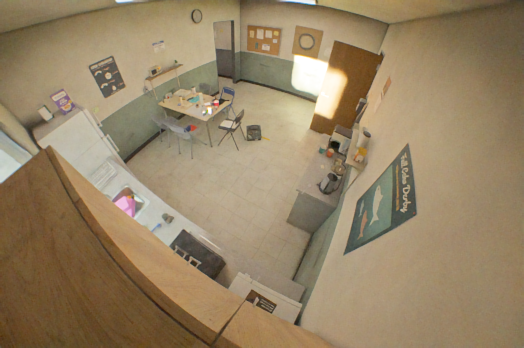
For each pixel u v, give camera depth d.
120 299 0.157
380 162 1.031
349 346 0.417
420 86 0.709
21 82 0.996
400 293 0.367
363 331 0.409
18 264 0.142
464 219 0.269
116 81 2.135
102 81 1.920
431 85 0.590
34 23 0.829
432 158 0.479
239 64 4.987
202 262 1.147
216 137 3.631
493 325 0.125
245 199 2.793
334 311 0.666
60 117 1.331
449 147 0.397
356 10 2.005
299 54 3.996
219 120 4.011
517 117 0.183
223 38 4.498
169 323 0.153
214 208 2.654
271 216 2.650
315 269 1.382
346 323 0.522
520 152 0.171
